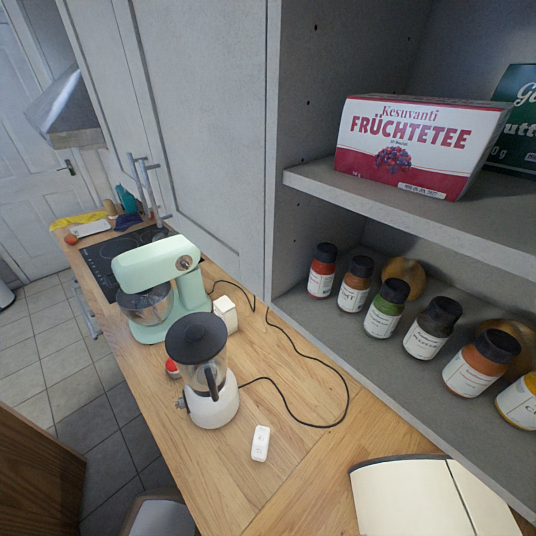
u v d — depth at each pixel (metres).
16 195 2.242
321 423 0.784
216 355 0.567
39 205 2.381
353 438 0.753
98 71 0.646
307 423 0.778
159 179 0.623
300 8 0.235
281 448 0.733
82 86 0.830
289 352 0.977
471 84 0.364
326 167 0.326
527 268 0.182
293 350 0.983
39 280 2.654
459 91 0.376
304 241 0.440
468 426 0.305
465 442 0.292
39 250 2.553
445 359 0.374
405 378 0.351
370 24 0.302
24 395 1.736
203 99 0.373
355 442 0.745
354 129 0.274
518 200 0.249
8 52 1.849
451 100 0.240
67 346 2.037
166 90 0.439
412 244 0.524
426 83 0.400
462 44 0.354
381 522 0.544
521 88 0.269
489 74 0.347
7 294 2.346
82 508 1.297
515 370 0.332
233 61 0.289
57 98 0.881
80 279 1.302
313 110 0.307
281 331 1.053
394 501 0.545
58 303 2.401
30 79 1.977
